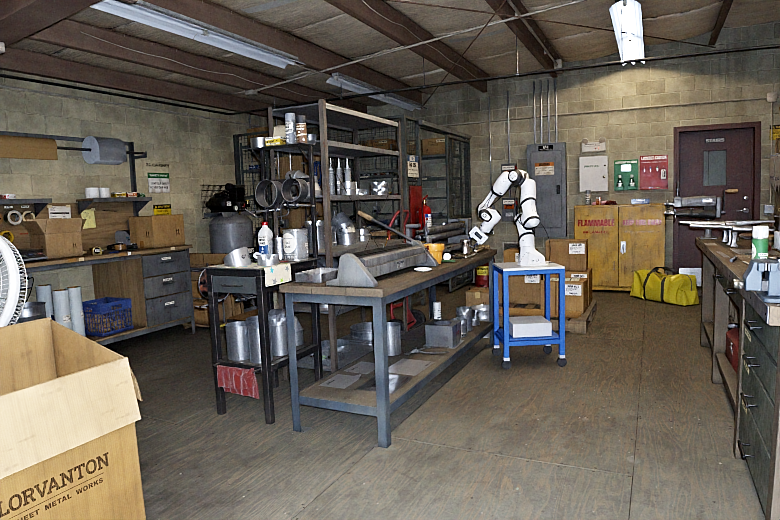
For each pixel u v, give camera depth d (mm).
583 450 2605
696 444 2593
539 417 3033
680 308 5740
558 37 6094
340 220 4269
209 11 4246
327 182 3547
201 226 6530
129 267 4938
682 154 6878
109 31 4467
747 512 1996
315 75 6409
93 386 1779
